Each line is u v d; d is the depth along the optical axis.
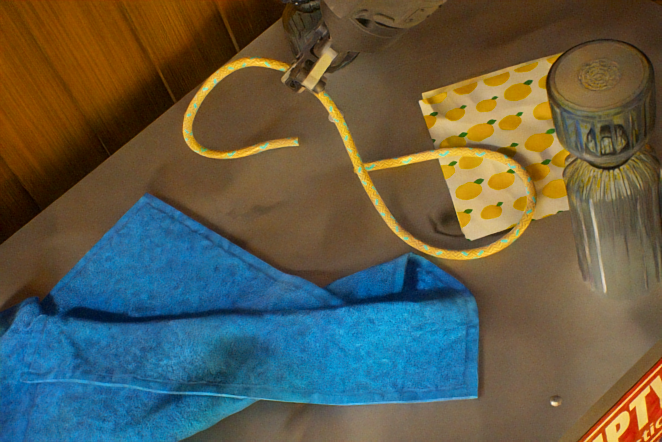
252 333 1.121
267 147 1.276
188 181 1.286
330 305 1.128
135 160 1.323
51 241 1.284
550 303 1.096
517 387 1.056
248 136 1.303
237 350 1.117
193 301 1.186
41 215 1.309
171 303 1.191
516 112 1.228
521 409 1.043
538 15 1.301
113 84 1.408
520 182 1.177
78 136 1.419
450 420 1.053
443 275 1.135
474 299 1.110
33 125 1.364
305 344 1.099
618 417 1.164
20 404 1.161
